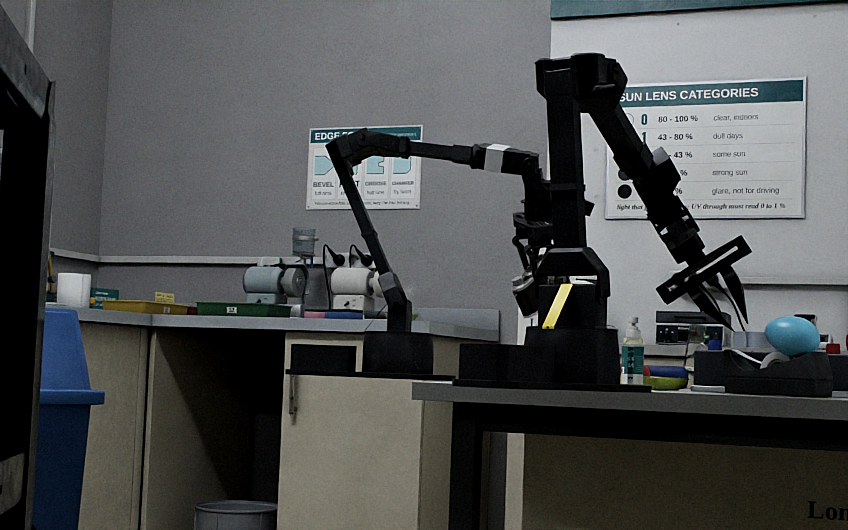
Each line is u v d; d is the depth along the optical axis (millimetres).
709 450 2061
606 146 3971
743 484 2038
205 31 4549
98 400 2318
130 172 4613
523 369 1509
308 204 4346
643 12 3946
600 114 1726
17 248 1279
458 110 4186
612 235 3942
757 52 3831
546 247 2397
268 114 4433
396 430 3452
